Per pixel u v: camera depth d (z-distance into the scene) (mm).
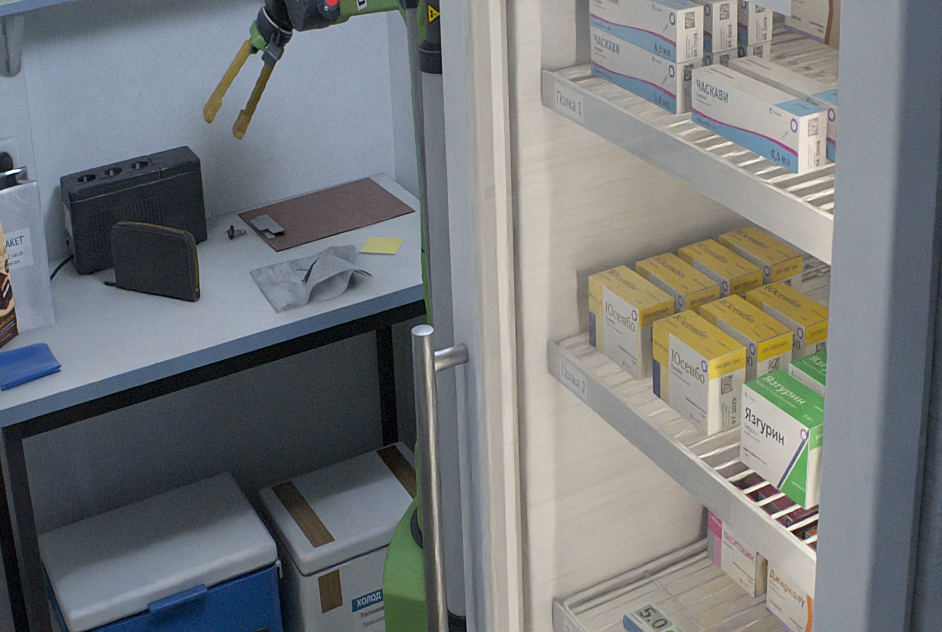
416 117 1860
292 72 2969
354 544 2829
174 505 2878
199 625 2713
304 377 3180
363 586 2867
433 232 1757
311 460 3247
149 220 2765
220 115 2915
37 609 2431
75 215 2687
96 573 2682
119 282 2661
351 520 2882
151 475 3057
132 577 2666
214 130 2918
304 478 3030
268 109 2965
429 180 1738
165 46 2817
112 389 2367
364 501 2941
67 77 2734
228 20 2868
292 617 2927
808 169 1047
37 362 2406
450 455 1848
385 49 3061
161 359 2406
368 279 2643
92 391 2350
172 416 3045
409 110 3020
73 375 2372
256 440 3163
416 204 2956
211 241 2847
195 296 2610
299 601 2853
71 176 2743
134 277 2638
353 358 3230
